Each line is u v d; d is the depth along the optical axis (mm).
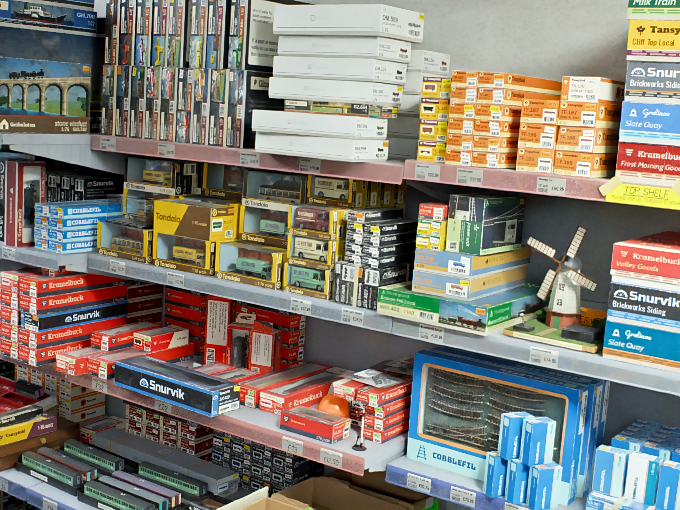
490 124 1956
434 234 2072
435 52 2307
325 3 2643
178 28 2443
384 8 2073
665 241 1927
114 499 2489
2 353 2746
